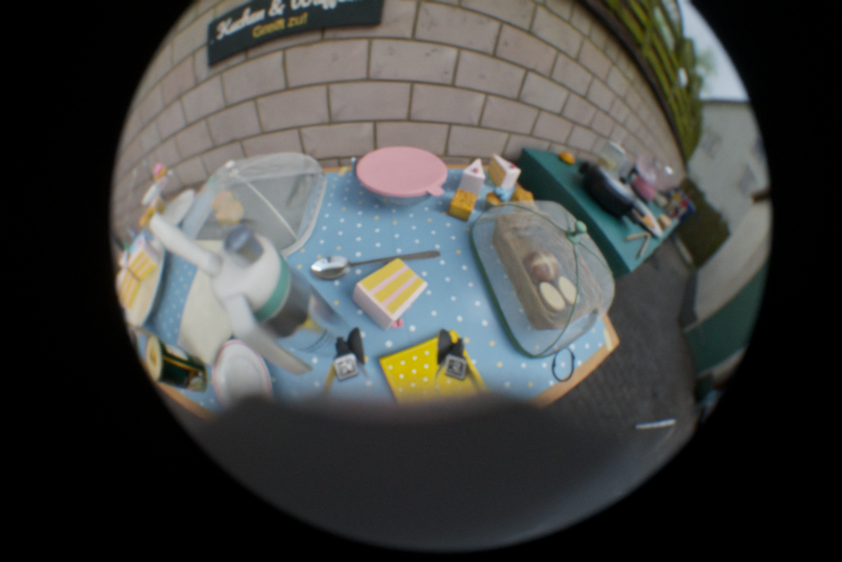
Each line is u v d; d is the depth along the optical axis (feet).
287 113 1.291
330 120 1.527
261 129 1.272
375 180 1.248
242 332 0.207
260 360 0.516
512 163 2.533
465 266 1.251
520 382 0.751
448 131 1.982
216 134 0.994
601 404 1.911
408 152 1.604
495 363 0.828
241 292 0.241
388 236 1.317
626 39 0.988
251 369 0.478
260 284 0.283
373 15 0.898
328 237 1.210
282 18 0.596
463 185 1.733
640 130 2.508
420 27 1.104
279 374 0.545
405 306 0.871
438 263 1.234
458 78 1.548
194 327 0.406
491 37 1.257
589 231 1.464
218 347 0.439
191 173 1.019
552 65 1.526
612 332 0.962
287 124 1.367
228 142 1.146
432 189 1.270
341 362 0.371
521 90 1.744
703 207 5.211
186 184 1.037
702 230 5.364
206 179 1.216
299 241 1.061
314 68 1.104
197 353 0.314
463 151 2.214
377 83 1.409
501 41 1.295
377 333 0.859
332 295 0.944
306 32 0.825
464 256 1.308
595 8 0.771
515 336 0.948
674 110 2.391
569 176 1.925
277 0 0.429
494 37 1.259
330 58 1.095
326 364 0.677
